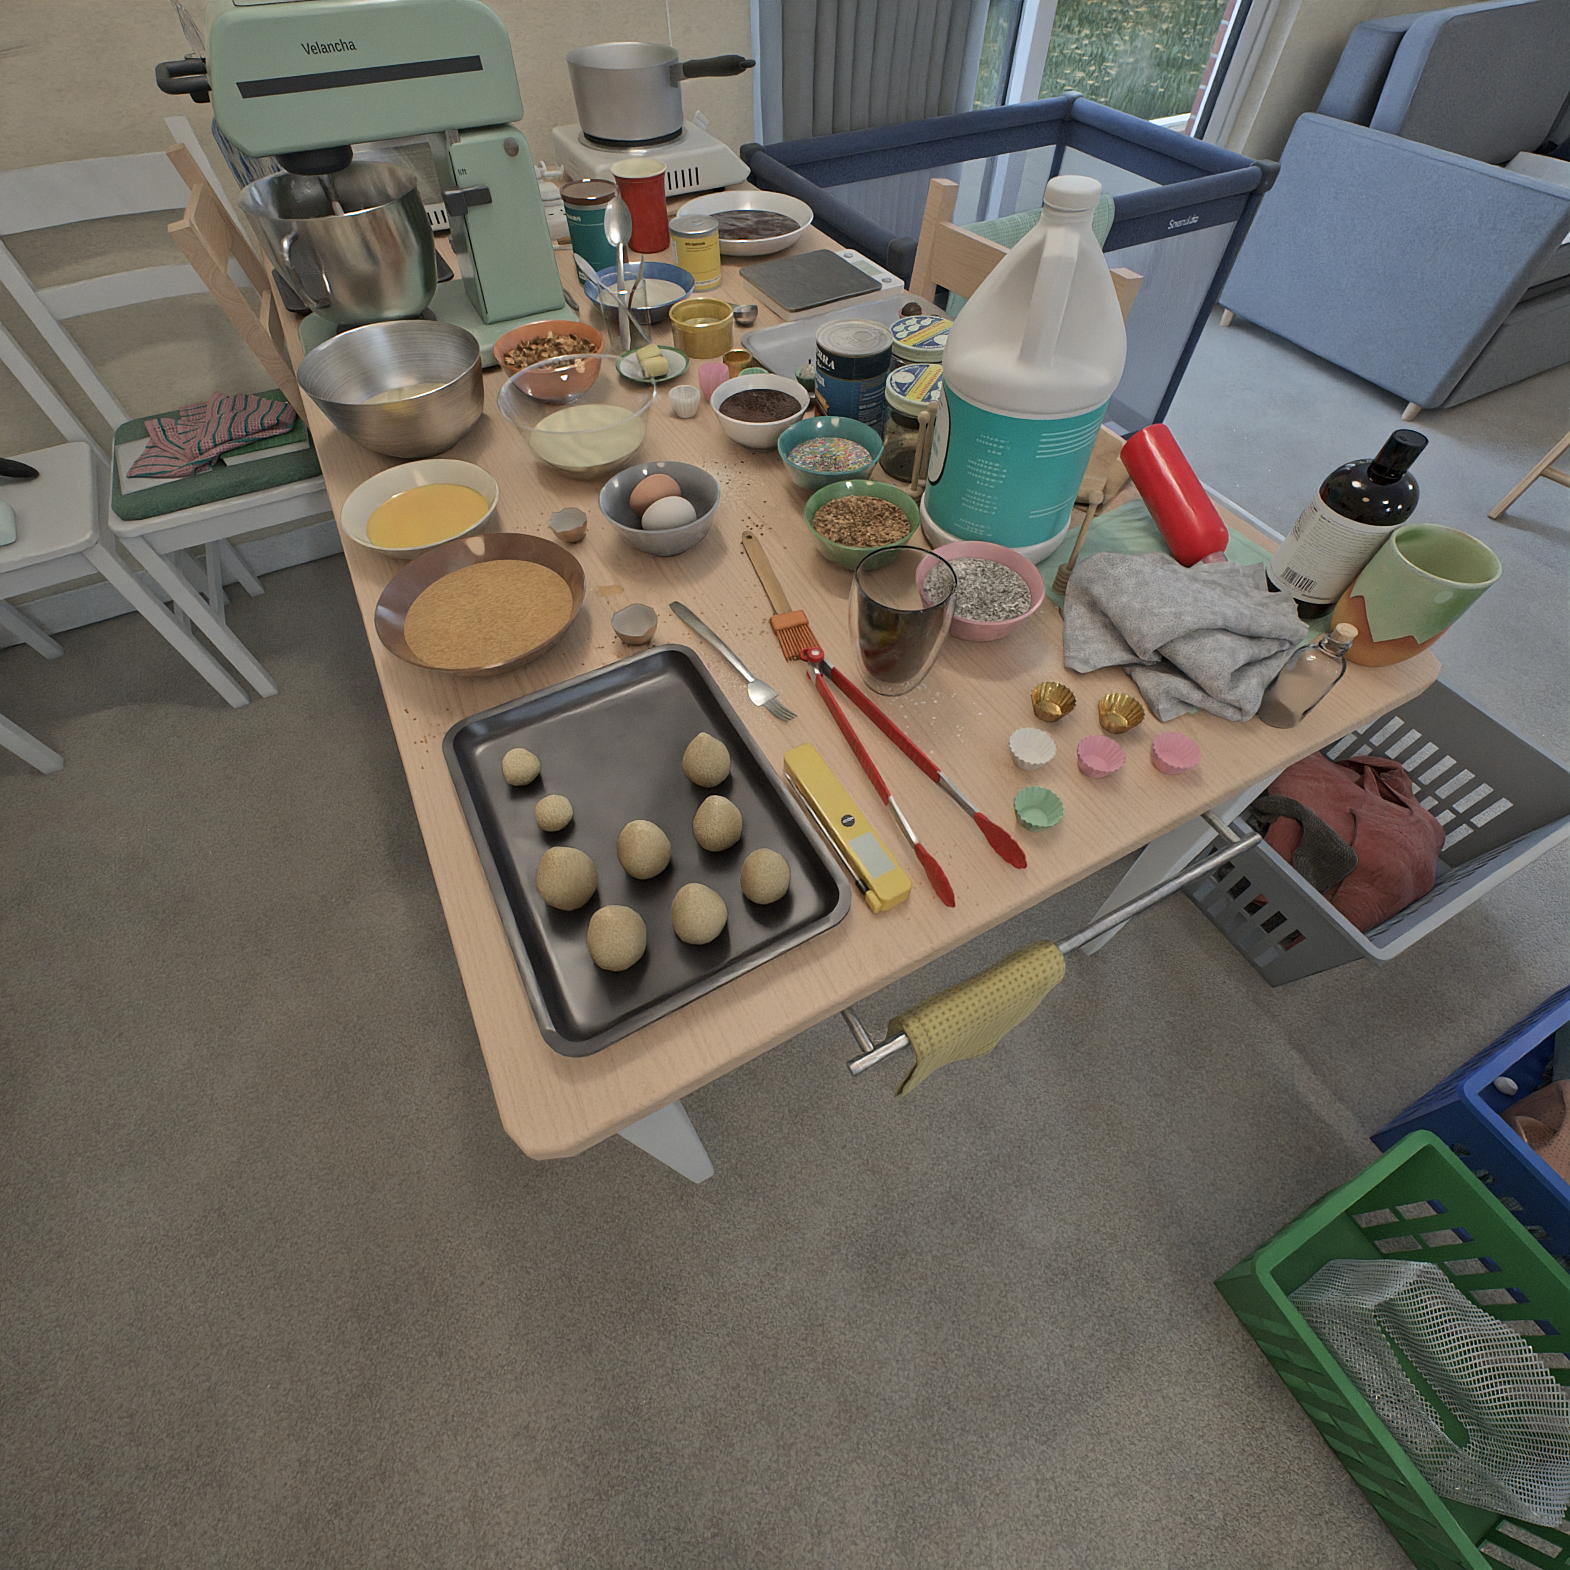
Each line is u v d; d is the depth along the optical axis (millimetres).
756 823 570
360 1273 1022
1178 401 2397
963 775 598
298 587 1862
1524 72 2178
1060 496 676
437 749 614
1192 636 621
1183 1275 1020
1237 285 2590
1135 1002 1243
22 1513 882
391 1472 903
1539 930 1319
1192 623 611
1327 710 639
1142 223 1490
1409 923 1082
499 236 924
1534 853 1104
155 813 1465
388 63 769
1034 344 571
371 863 1399
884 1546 866
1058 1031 1215
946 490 697
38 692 1654
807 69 1591
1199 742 618
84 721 1605
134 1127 1130
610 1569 855
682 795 585
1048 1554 862
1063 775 598
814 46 1578
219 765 1535
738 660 660
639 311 1015
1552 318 2167
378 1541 869
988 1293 1008
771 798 574
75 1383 953
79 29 1159
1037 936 1313
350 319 906
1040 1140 1120
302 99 759
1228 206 1563
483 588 694
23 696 1647
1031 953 563
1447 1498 887
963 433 645
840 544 688
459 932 519
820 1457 911
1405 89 2078
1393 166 2094
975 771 601
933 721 631
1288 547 676
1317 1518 880
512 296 978
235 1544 867
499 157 868
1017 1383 953
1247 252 2520
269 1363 965
